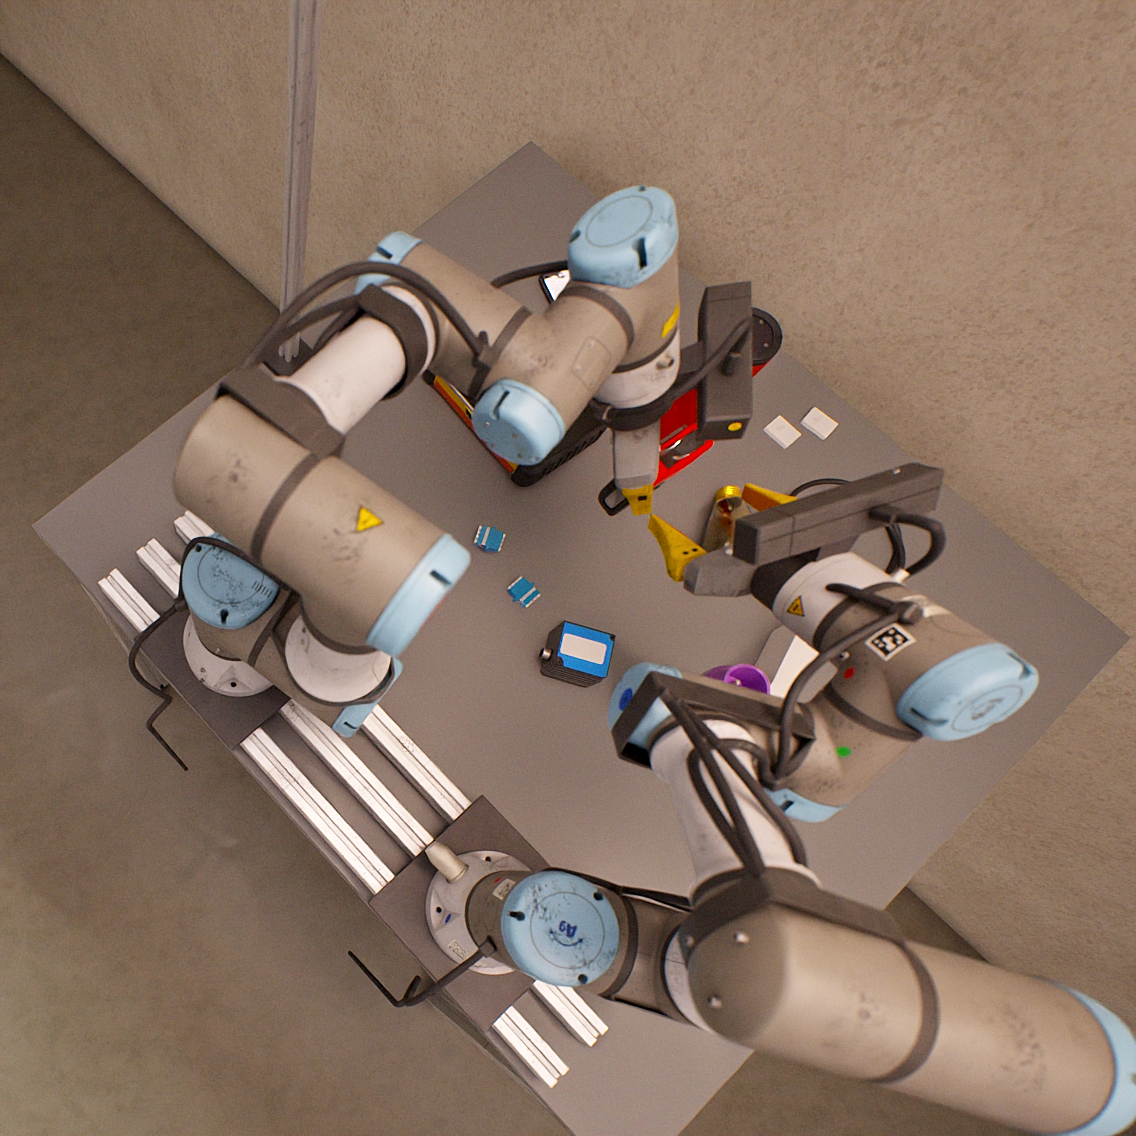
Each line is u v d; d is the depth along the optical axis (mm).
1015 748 805
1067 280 723
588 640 787
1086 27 609
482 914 602
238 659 701
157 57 1550
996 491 901
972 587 846
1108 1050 304
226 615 601
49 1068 1479
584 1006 718
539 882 540
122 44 1610
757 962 322
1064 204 689
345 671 513
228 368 1834
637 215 416
